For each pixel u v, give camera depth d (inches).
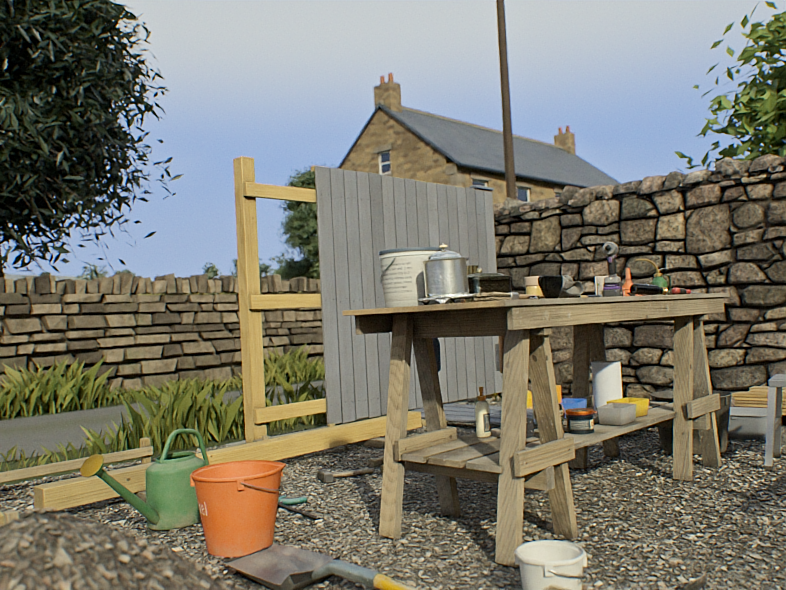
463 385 239.25
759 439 155.24
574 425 108.85
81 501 121.27
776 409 137.92
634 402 121.00
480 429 110.02
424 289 97.67
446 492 109.56
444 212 237.42
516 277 252.36
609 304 101.95
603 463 140.46
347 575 78.87
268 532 97.88
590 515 106.51
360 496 125.11
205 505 95.80
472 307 86.55
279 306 188.22
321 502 121.62
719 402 132.42
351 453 165.21
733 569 82.21
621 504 111.35
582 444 102.90
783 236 194.21
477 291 98.66
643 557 87.50
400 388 102.86
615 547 91.18
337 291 201.89
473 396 242.71
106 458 153.98
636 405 121.38
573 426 108.95
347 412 201.95
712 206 207.09
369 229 212.28
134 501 105.63
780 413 137.62
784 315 194.64
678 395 126.34
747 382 201.42
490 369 250.31
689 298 121.35
